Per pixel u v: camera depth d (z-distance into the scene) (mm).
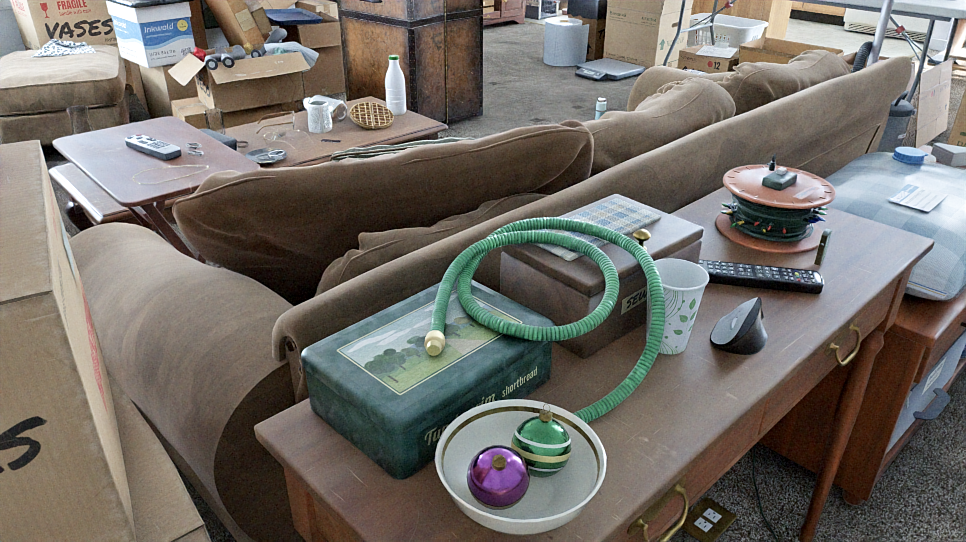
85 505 683
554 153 1336
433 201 1300
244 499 1046
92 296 1384
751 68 1906
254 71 3463
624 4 5160
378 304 997
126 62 4561
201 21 4179
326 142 2768
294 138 2805
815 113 1807
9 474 632
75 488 671
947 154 2227
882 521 1685
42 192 751
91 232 1568
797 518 1691
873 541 1635
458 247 1087
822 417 1675
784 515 1697
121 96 3617
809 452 1733
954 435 1939
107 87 3536
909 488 1772
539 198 1378
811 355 979
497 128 4128
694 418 853
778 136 1699
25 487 645
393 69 2981
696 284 956
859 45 6064
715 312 1054
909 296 1557
